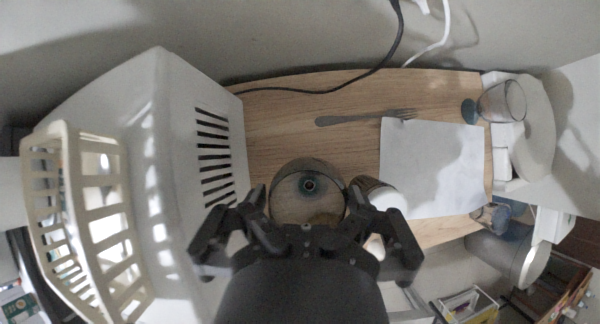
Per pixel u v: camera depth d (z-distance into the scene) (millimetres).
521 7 135
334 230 114
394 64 442
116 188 136
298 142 392
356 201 157
